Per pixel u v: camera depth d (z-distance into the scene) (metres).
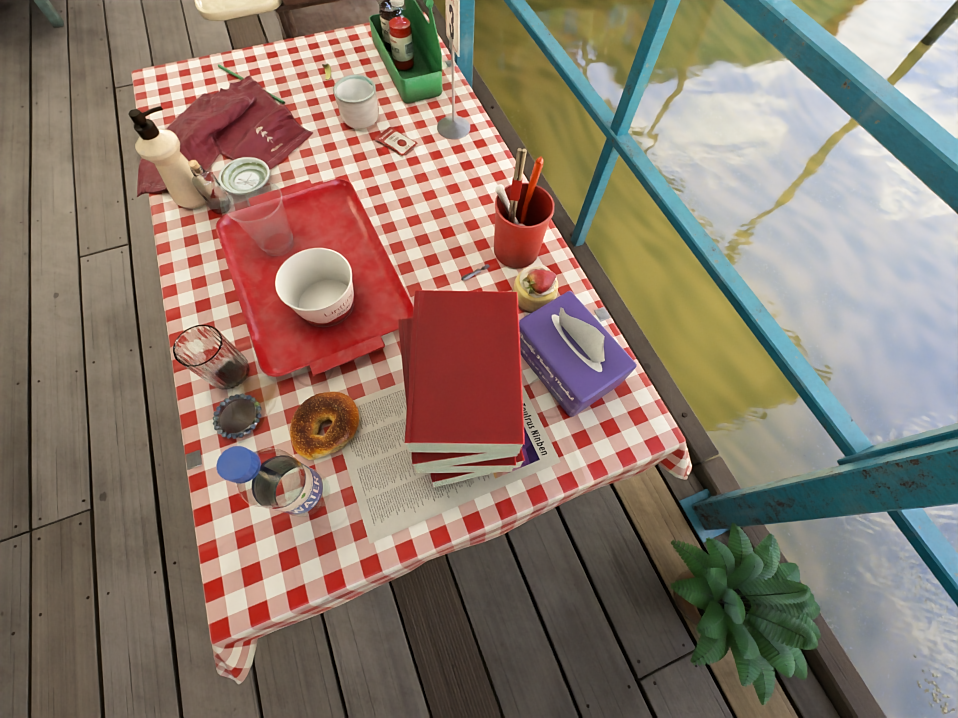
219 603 0.562
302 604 0.564
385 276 0.767
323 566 0.582
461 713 1.117
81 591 1.210
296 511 0.548
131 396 1.444
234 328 0.725
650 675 1.160
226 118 0.899
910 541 0.827
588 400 0.613
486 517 0.612
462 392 0.494
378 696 1.128
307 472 0.533
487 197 0.857
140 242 1.702
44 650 1.152
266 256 0.781
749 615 1.049
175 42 2.222
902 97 0.651
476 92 2.038
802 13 0.737
